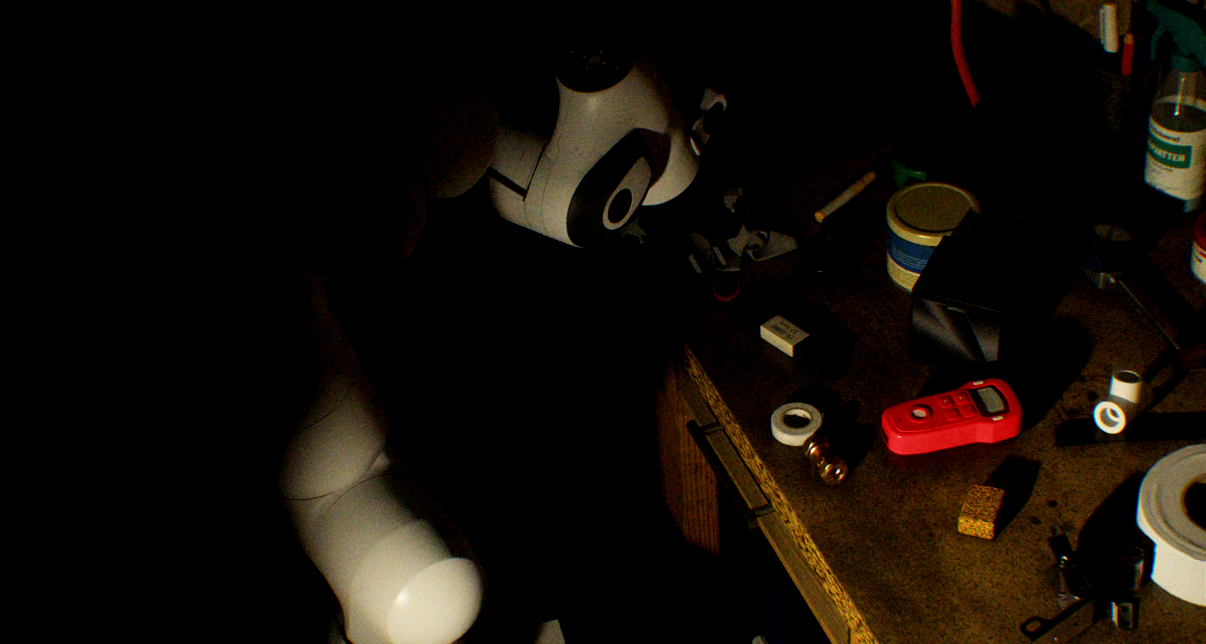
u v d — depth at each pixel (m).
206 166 1.781
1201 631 2.050
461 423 3.627
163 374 3.758
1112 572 2.086
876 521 2.175
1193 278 2.402
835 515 2.184
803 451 2.231
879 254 2.462
